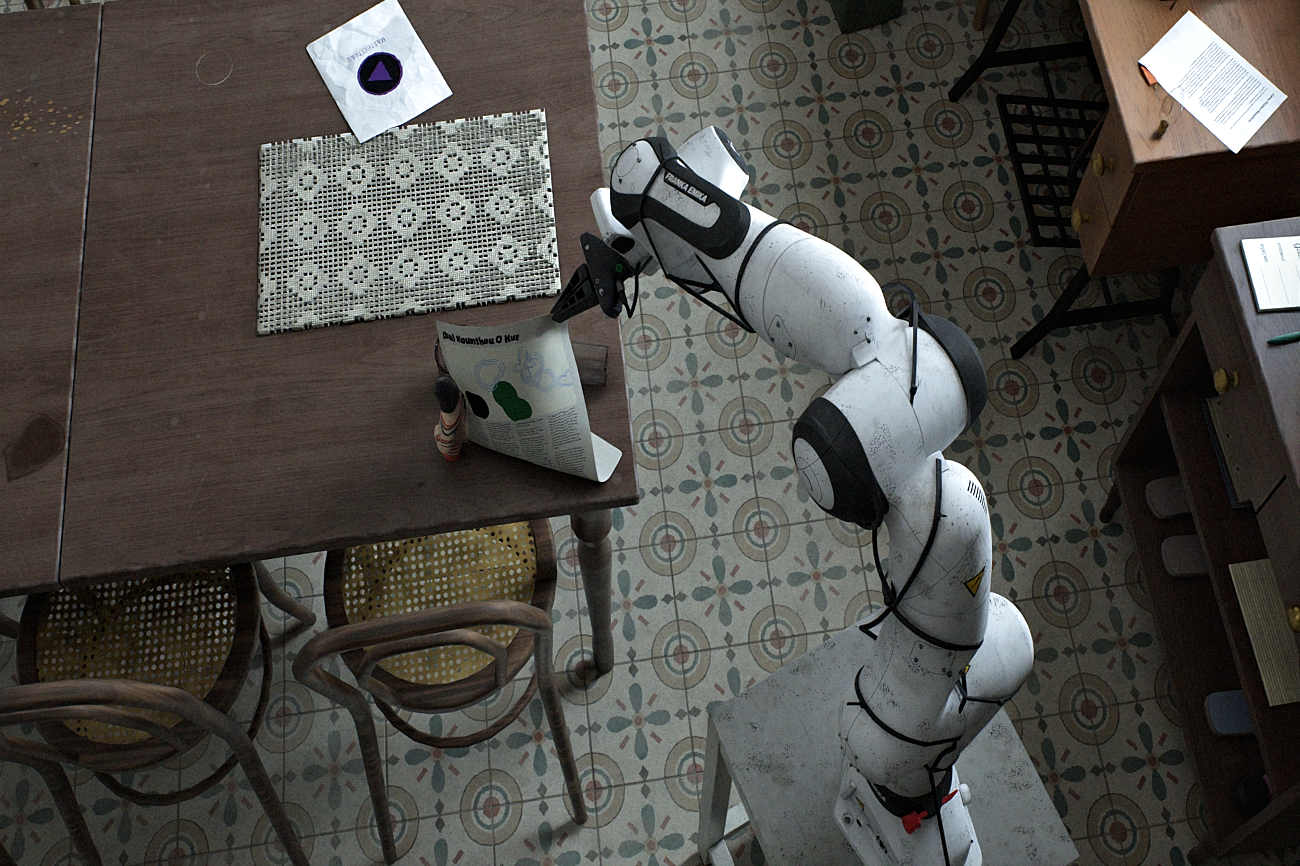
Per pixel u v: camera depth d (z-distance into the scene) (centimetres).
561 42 221.8
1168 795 249.8
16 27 221.8
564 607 263.5
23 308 200.2
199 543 185.3
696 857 244.4
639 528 270.4
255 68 218.9
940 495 128.3
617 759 251.5
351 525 186.7
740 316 143.2
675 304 291.8
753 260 139.3
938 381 129.8
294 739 252.4
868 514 129.5
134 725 181.9
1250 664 216.6
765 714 185.0
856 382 129.8
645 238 156.3
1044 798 180.7
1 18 222.5
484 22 223.3
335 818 246.6
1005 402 282.9
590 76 219.0
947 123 312.4
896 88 316.3
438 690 208.6
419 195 209.2
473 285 202.1
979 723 150.7
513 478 189.8
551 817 247.0
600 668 256.0
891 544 134.4
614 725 254.1
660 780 250.1
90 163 211.4
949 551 128.7
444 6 224.6
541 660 201.1
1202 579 247.9
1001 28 297.6
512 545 218.9
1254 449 199.7
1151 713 256.1
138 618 213.4
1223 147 213.3
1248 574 222.6
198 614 213.6
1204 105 216.5
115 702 167.8
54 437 191.5
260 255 204.1
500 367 179.4
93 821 245.8
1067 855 177.7
